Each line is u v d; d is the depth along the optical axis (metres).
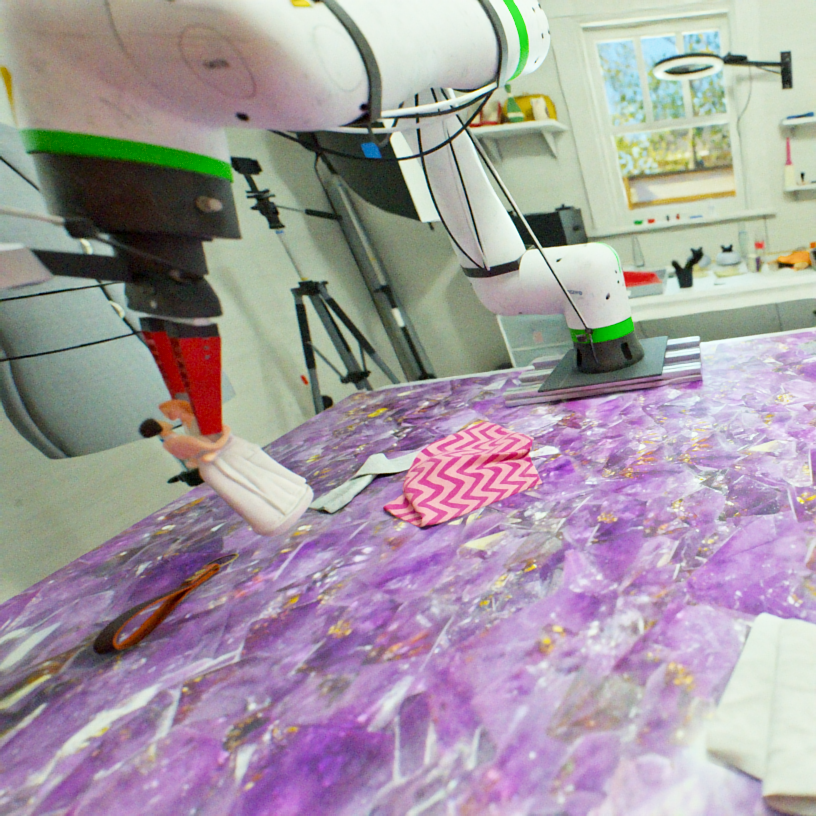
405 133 0.722
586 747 0.322
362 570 0.516
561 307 0.890
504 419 0.851
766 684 0.340
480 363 2.639
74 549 1.180
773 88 2.210
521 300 0.882
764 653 0.361
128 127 0.330
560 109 2.160
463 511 0.595
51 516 1.149
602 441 0.731
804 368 0.915
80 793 0.331
